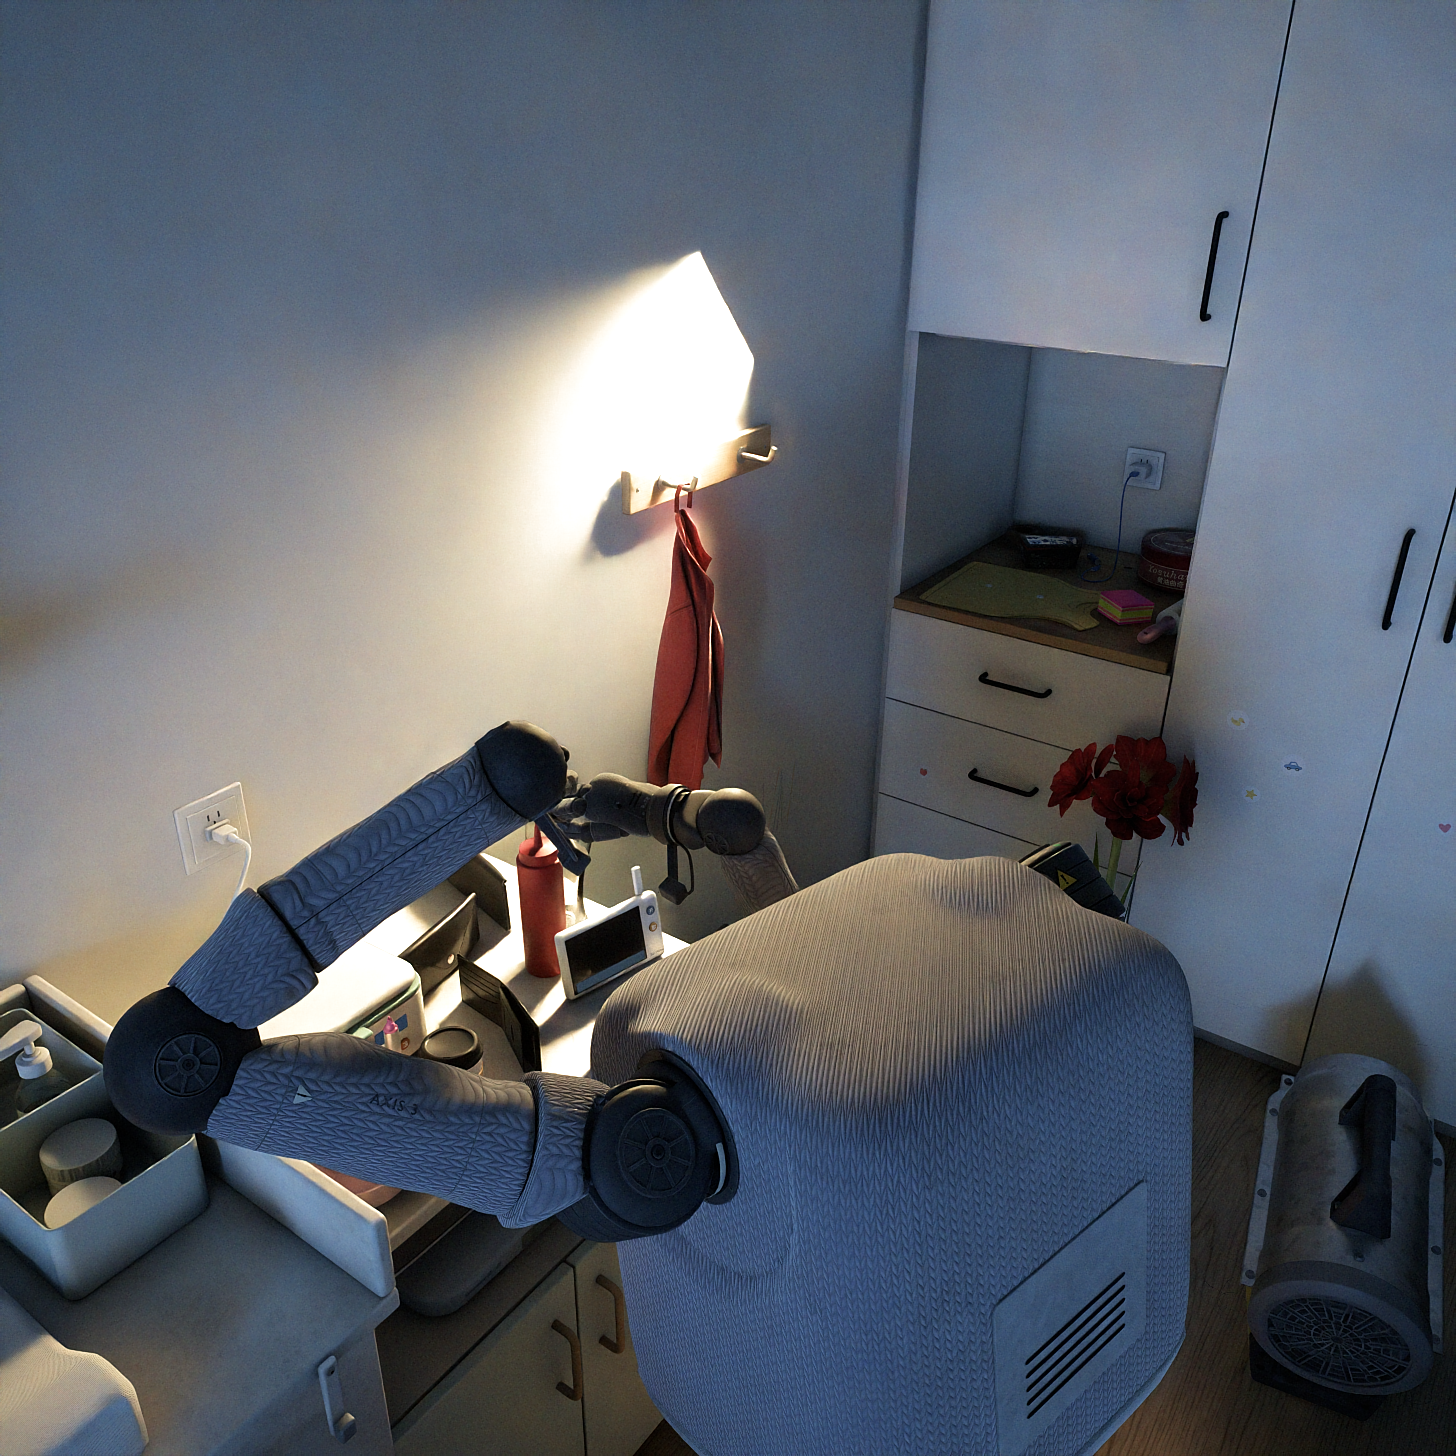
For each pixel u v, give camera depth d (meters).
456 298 1.549
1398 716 2.179
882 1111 0.847
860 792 2.886
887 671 2.769
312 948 0.818
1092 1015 0.950
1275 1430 1.901
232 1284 1.068
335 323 1.418
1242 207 2.040
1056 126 2.162
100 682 1.303
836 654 2.610
